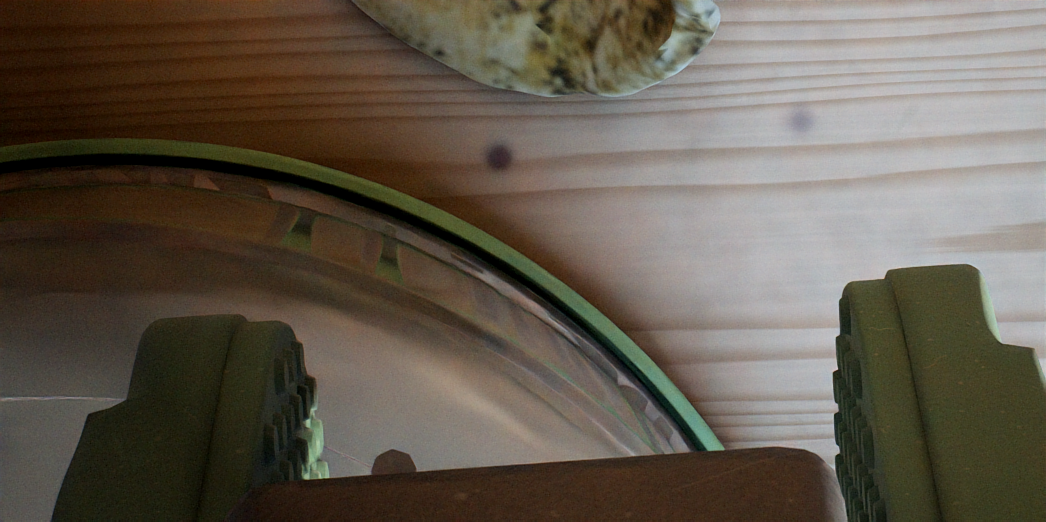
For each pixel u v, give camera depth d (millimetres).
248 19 340
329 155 341
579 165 346
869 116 352
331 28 342
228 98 339
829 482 137
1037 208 355
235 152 328
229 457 187
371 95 342
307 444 210
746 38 350
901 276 204
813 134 351
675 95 348
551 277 334
